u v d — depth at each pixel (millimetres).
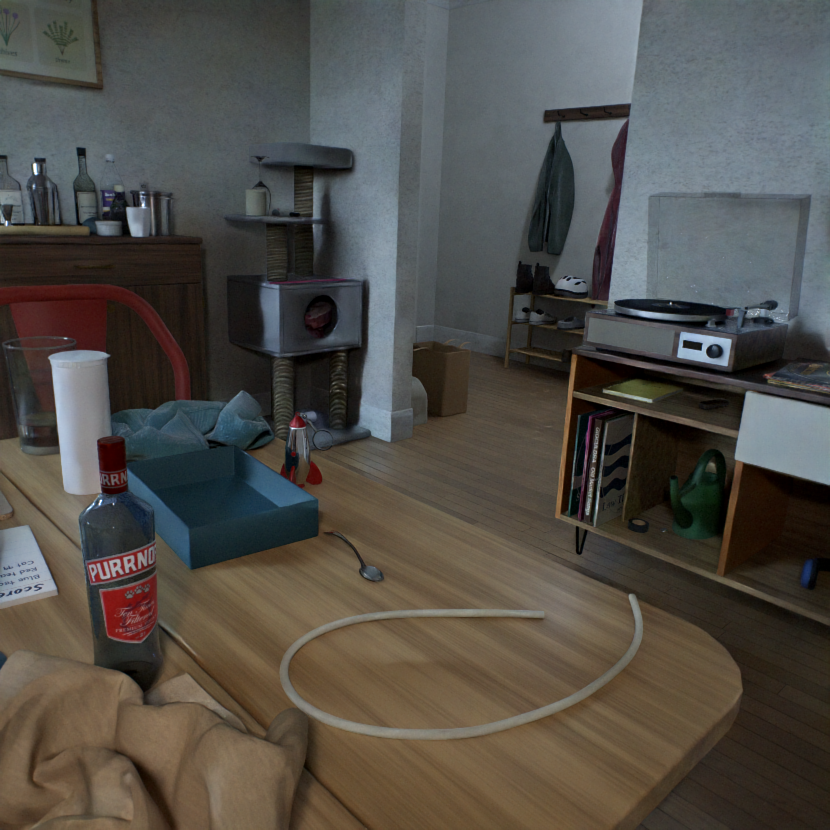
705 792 1353
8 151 2537
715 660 487
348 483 771
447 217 5525
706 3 1995
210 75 2972
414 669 463
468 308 5522
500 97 4985
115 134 2769
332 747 393
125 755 333
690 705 441
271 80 3164
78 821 270
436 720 417
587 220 4650
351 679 450
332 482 772
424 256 5578
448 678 455
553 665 474
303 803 355
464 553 624
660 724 423
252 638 488
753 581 1788
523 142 4908
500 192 5119
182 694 414
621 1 4246
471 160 5262
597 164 4533
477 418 3742
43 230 2392
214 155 3062
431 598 549
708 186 2074
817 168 1865
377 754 389
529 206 4959
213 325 3242
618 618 533
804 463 1599
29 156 2586
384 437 3317
